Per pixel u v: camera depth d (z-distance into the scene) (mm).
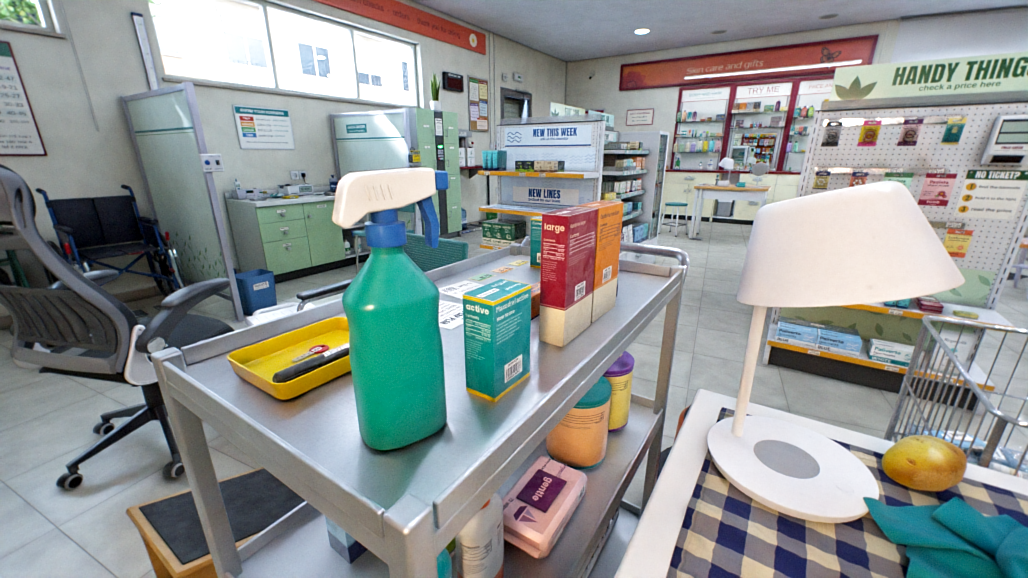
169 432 1615
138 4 3154
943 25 5662
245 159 3945
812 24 6108
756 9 5483
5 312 2871
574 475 745
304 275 4110
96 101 3059
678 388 2153
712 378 2250
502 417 427
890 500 500
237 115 3819
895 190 396
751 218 7093
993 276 1996
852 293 383
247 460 1642
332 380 496
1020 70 1798
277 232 3757
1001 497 504
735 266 4513
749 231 6584
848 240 392
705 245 5560
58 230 2736
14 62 2710
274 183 4202
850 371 2189
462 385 486
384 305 334
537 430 409
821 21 5970
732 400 705
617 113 8286
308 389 470
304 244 3989
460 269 950
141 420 1670
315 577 614
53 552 1261
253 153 3994
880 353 2091
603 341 544
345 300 345
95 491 1490
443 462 364
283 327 626
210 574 996
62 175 2982
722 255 5007
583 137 2939
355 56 4786
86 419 1894
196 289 1521
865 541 447
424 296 354
